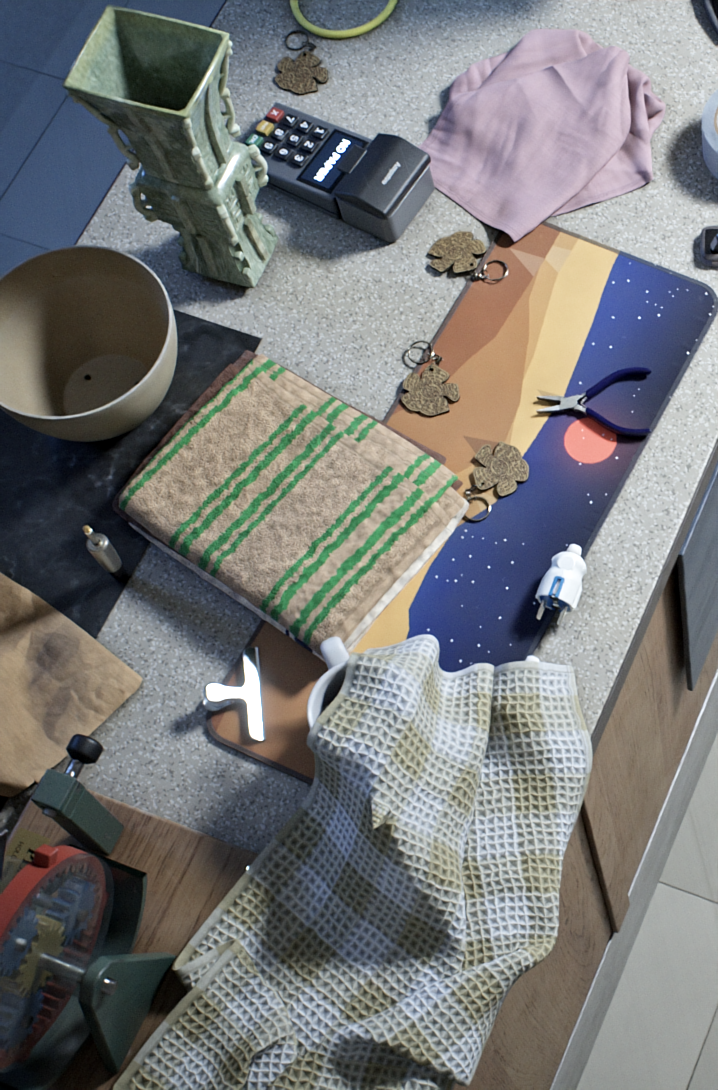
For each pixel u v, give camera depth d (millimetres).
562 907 1929
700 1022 2451
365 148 1863
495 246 1849
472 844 1590
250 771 1623
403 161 1827
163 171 1672
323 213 1873
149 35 1614
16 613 1684
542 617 1678
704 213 1867
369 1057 1508
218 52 1583
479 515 1722
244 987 1525
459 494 1732
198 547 1664
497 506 1726
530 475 1739
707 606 2104
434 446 1754
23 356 1750
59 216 3013
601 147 1878
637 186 1878
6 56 3155
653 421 1762
